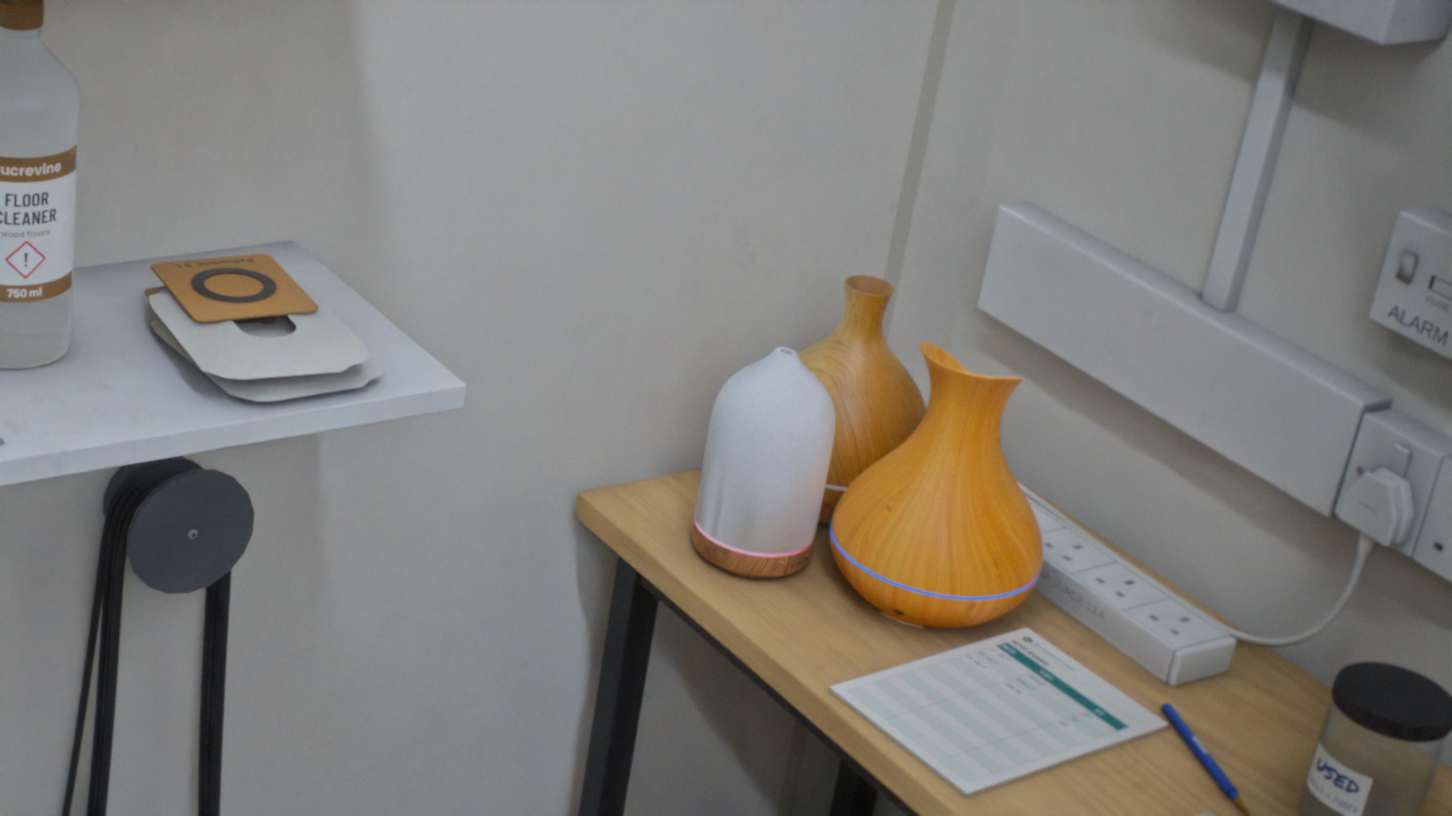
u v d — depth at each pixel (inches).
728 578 77.00
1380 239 71.40
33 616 73.55
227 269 66.52
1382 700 65.53
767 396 74.77
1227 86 75.61
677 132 77.74
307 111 70.51
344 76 70.62
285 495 76.31
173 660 76.99
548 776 87.95
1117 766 69.34
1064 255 80.85
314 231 72.47
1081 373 82.89
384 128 72.10
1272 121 73.49
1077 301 80.62
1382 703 65.39
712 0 76.10
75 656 75.00
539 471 81.20
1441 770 70.72
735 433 75.17
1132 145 79.40
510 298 77.33
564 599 84.42
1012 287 83.24
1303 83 73.05
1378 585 73.22
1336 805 66.35
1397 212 70.75
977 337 87.19
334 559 78.45
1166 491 80.23
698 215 79.72
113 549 71.80
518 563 82.58
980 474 73.70
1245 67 74.88
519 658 84.59
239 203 70.74
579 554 83.82
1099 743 70.03
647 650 82.92
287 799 82.06
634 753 89.71
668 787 91.50
